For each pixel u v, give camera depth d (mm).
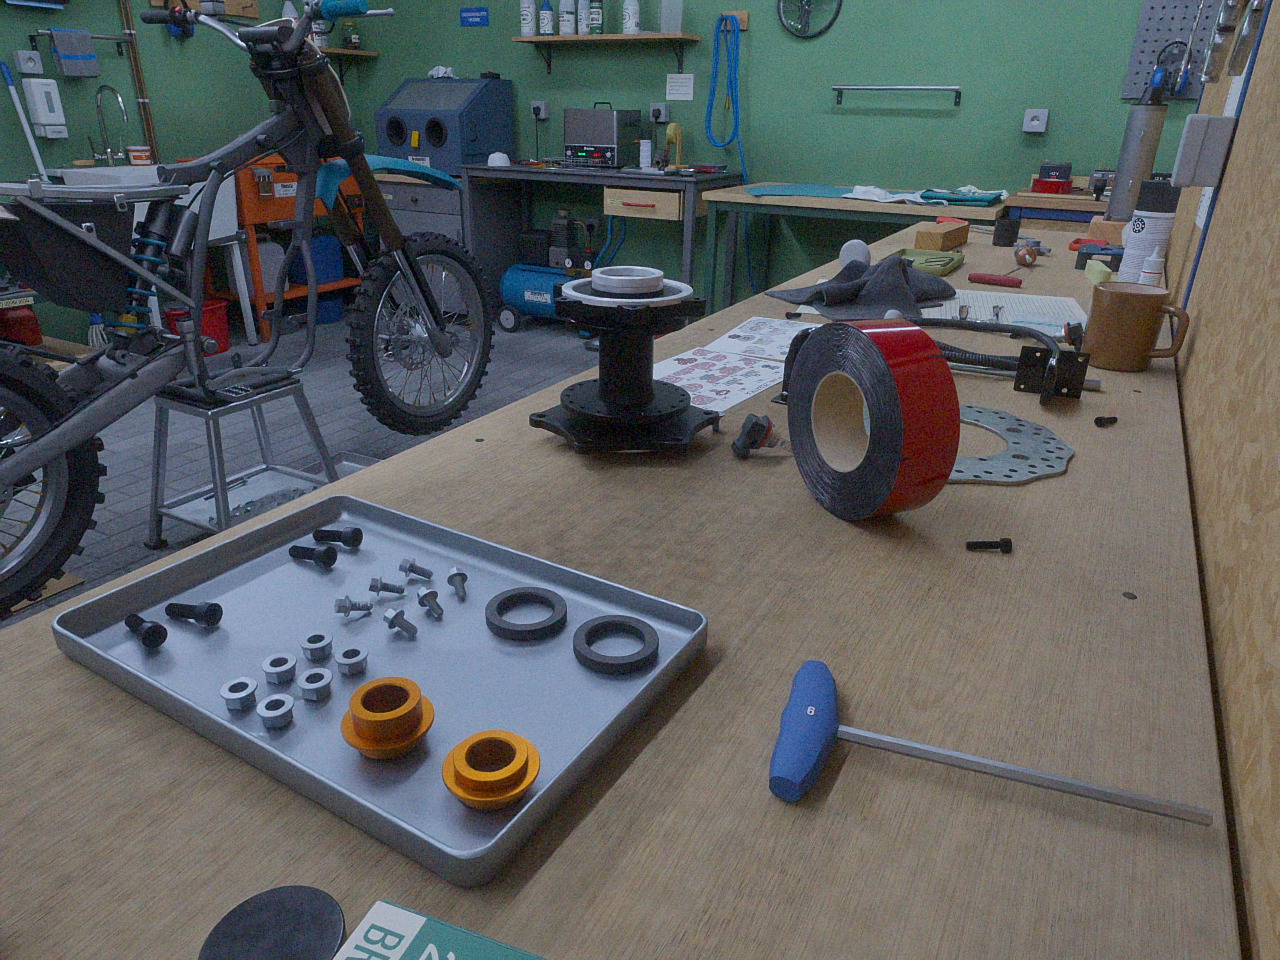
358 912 313
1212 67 718
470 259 3021
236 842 342
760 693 436
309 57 2184
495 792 350
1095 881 332
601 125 4252
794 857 340
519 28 4629
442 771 360
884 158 3950
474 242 4588
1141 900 324
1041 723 418
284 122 2264
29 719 407
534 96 4726
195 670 440
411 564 525
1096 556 580
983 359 964
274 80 2266
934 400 551
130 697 423
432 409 3030
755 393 900
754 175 4274
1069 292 1466
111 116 4076
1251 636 425
